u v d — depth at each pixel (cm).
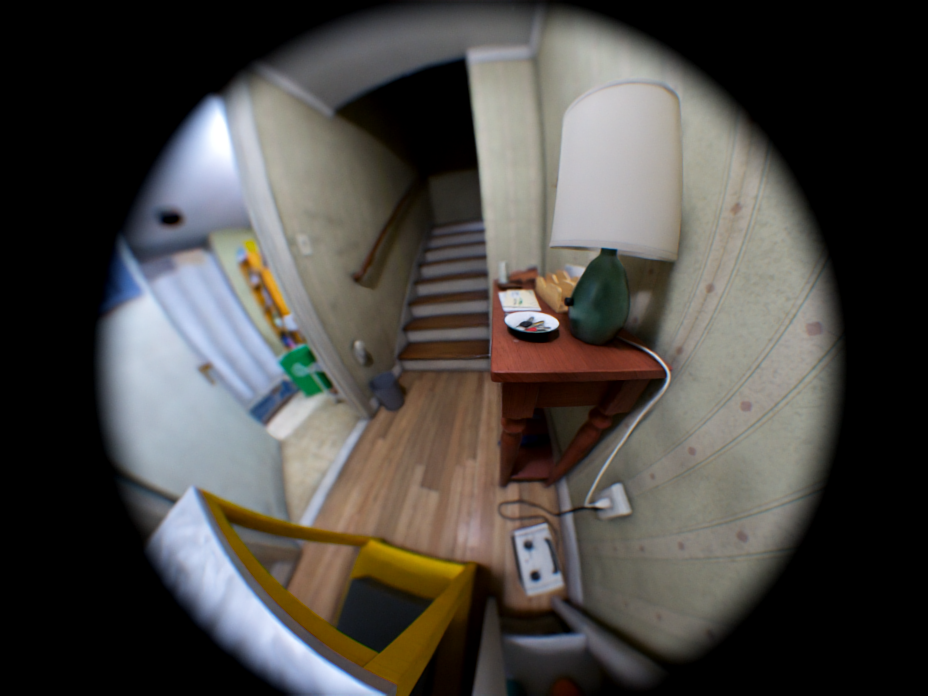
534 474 61.6
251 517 14.6
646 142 6.0
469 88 90.3
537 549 36.6
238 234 90.7
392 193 116.6
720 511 7.4
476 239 201.3
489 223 81.9
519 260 93.3
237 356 118.2
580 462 51.2
